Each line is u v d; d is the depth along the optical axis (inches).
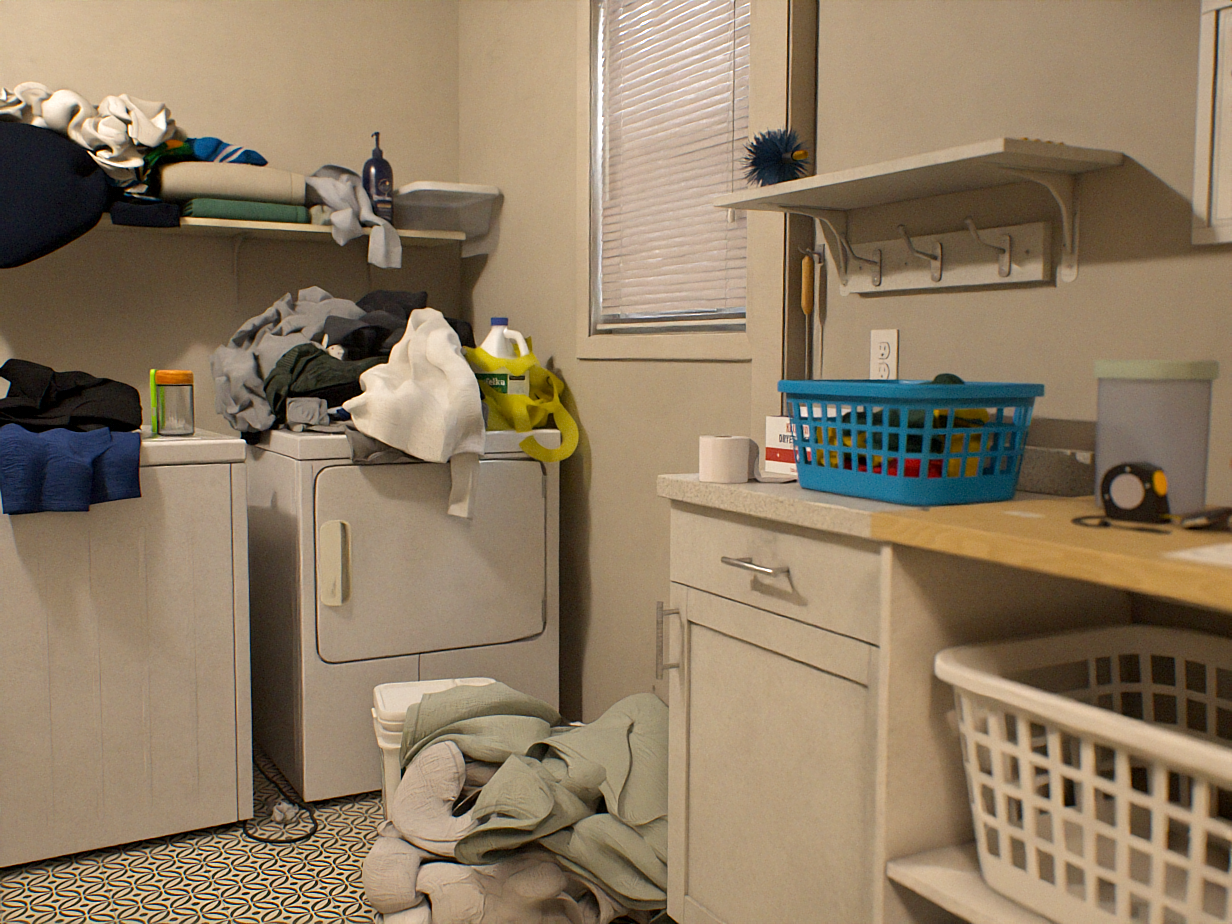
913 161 68.67
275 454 119.79
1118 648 63.79
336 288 148.09
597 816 90.51
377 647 116.51
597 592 125.11
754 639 74.60
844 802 67.95
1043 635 61.74
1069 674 64.85
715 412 104.51
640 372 115.69
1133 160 66.84
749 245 98.54
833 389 69.19
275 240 144.10
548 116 131.36
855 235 87.56
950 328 79.55
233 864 102.63
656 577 114.37
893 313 84.31
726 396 102.93
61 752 101.25
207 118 139.34
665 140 112.45
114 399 106.62
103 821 103.42
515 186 139.62
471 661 121.49
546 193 132.46
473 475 116.98
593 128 122.73
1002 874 55.13
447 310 155.29
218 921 92.30
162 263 138.13
